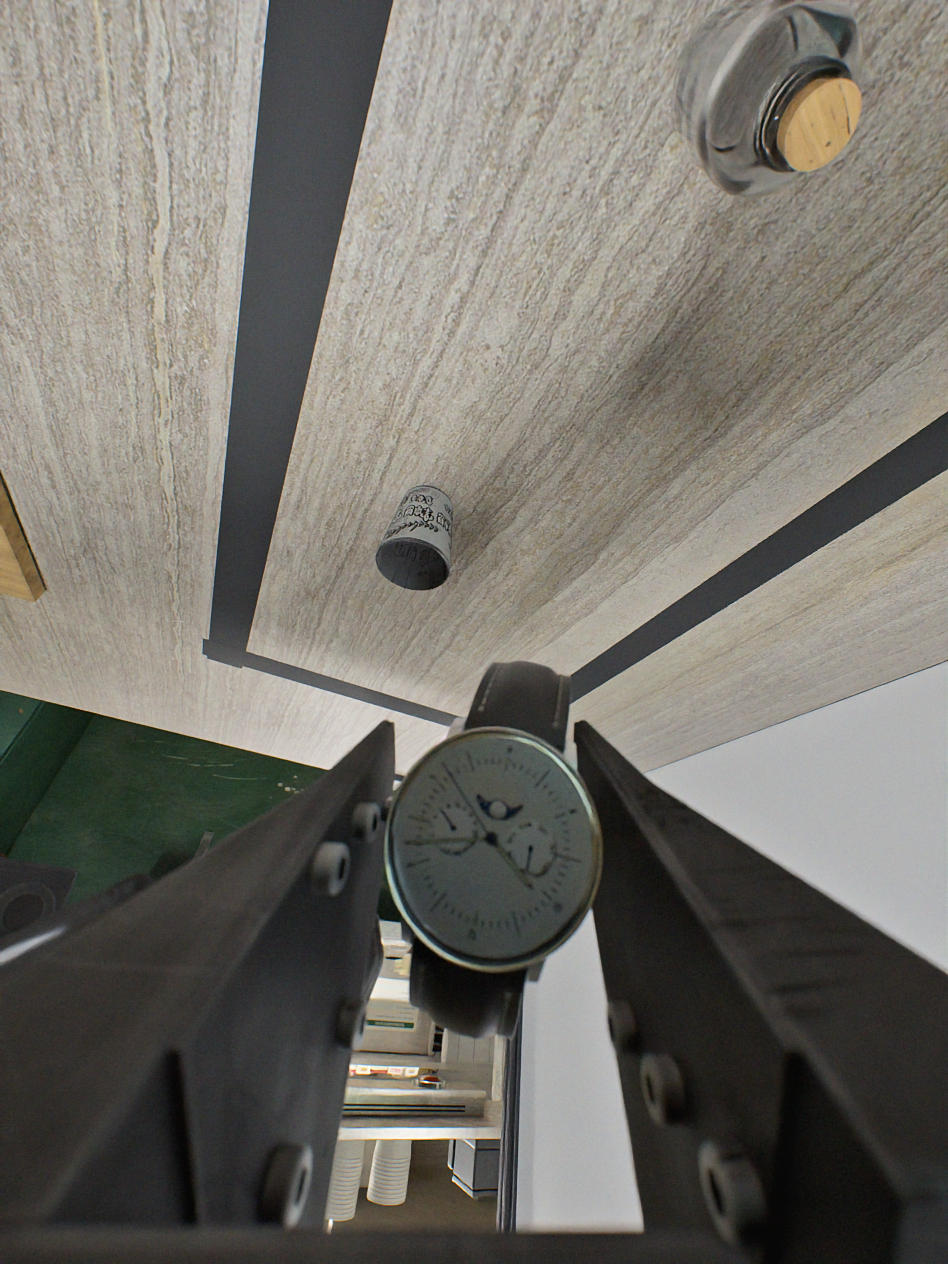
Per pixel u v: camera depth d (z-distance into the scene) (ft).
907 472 0.936
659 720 1.877
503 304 0.767
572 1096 2.046
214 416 0.978
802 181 0.622
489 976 0.255
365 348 0.842
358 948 0.258
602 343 0.800
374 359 0.856
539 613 1.402
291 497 1.132
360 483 1.081
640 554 1.177
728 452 0.938
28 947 0.261
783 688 1.608
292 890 0.179
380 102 0.599
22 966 0.256
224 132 0.634
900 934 1.284
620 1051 0.218
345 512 1.155
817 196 0.632
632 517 1.088
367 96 0.596
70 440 1.058
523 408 0.904
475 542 1.195
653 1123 0.200
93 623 1.679
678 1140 0.178
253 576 1.384
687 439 0.924
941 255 0.668
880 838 1.397
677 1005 0.178
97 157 0.667
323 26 0.554
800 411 0.861
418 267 0.737
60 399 0.978
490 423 0.935
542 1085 2.217
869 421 0.864
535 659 1.604
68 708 4.454
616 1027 0.220
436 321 0.796
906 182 0.613
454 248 0.714
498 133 0.612
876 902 1.353
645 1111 0.209
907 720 1.440
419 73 0.577
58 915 0.265
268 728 2.319
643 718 1.876
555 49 0.552
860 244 0.667
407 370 0.866
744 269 0.702
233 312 0.814
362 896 0.264
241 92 0.603
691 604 1.308
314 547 1.263
